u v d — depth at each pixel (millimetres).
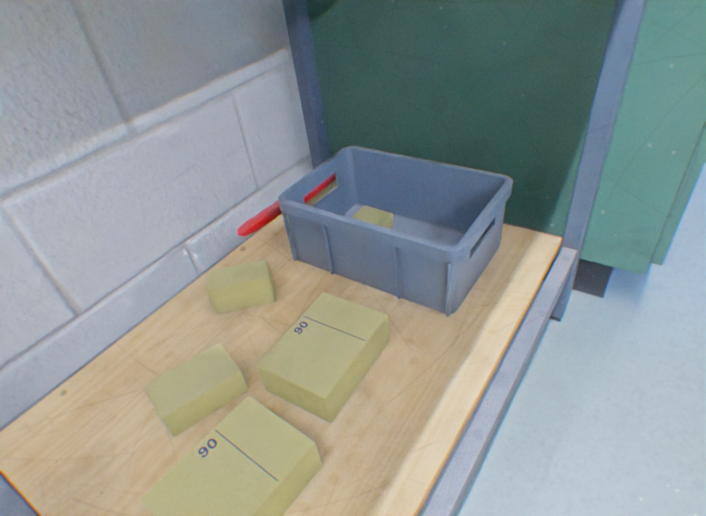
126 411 569
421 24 748
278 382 534
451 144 848
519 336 614
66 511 479
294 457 445
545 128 735
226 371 549
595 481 624
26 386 656
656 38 590
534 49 676
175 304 714
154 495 431
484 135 801
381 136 927
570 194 776
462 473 482
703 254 941
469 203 725
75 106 603
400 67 814
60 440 547
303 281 724
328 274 730
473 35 713
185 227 806
